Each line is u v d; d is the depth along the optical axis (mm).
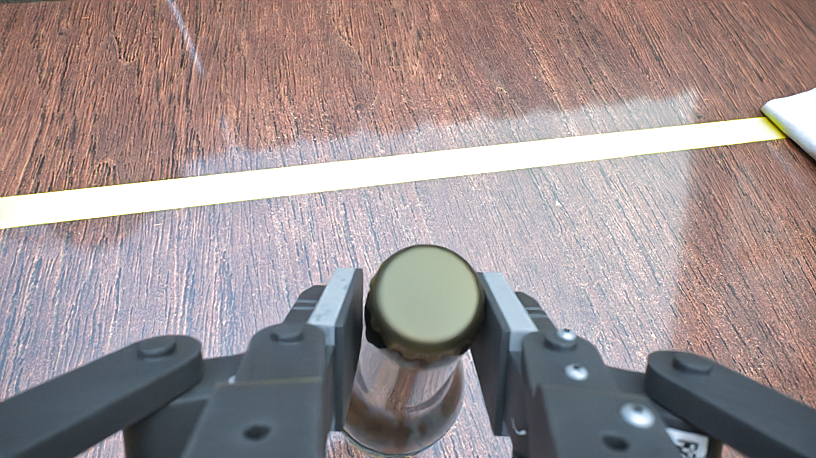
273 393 50
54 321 306
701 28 512
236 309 320
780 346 342
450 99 429
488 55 462
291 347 71
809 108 437
